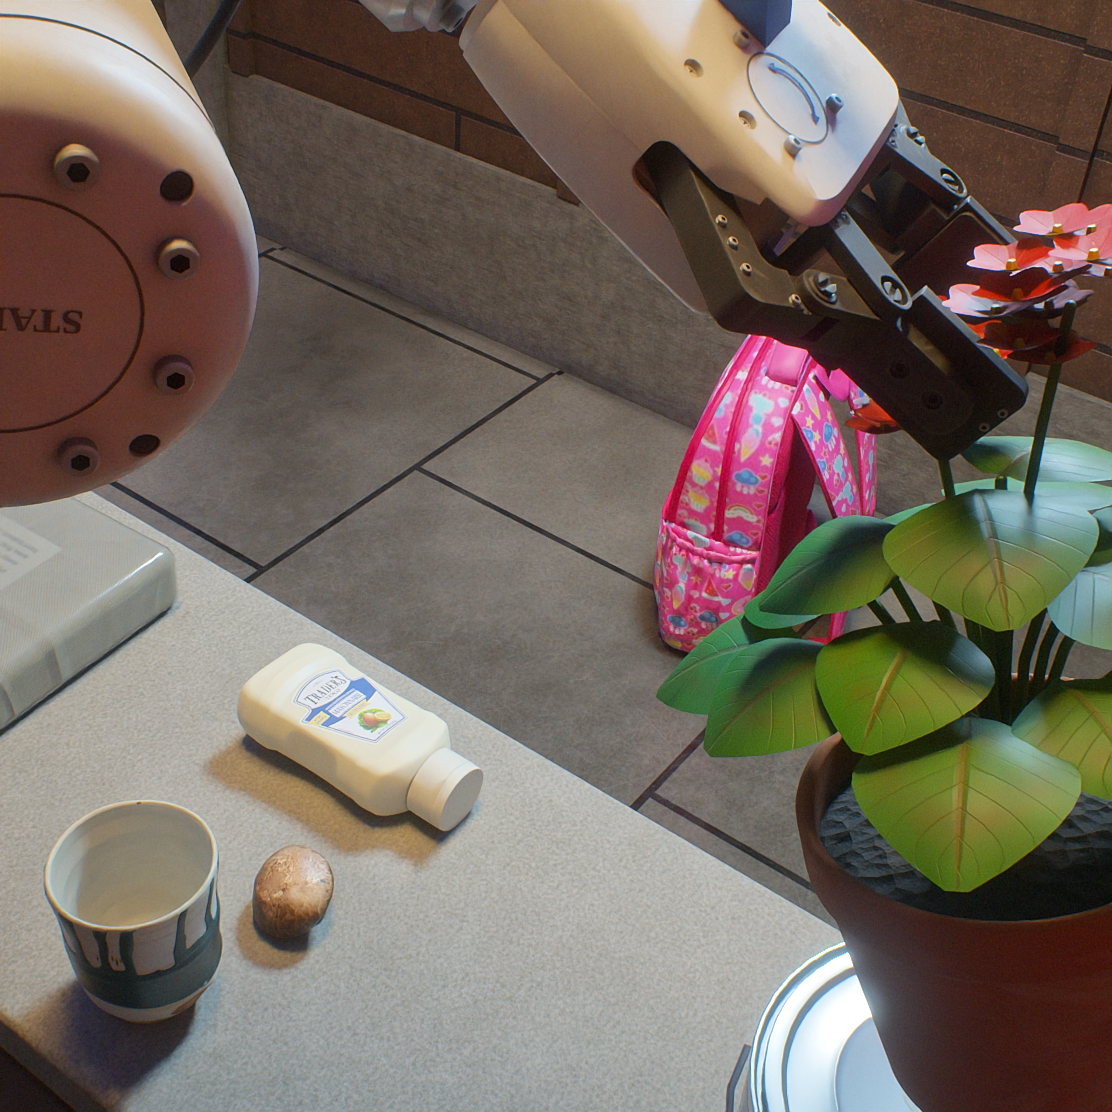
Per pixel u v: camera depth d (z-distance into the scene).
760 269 0.369
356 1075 0.754
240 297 0.299
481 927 0.828
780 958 0.823
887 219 0.451
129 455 0.309
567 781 0.914
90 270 0.281
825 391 1.838
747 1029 0.788
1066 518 0.389
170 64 0.302
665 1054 0.773
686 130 0.370
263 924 0.805
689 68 0.370
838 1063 0.596
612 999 0.797
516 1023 0.782
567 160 0.388
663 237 0.387
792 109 0.385
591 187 0.389
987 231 0.433
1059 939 0.411
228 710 0.943
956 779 0.377
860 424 0.433
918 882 0.454
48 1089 1.370
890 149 0.429
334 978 0.797
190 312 0.294
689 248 0.374
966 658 0.393
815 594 0.418
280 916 0.798
